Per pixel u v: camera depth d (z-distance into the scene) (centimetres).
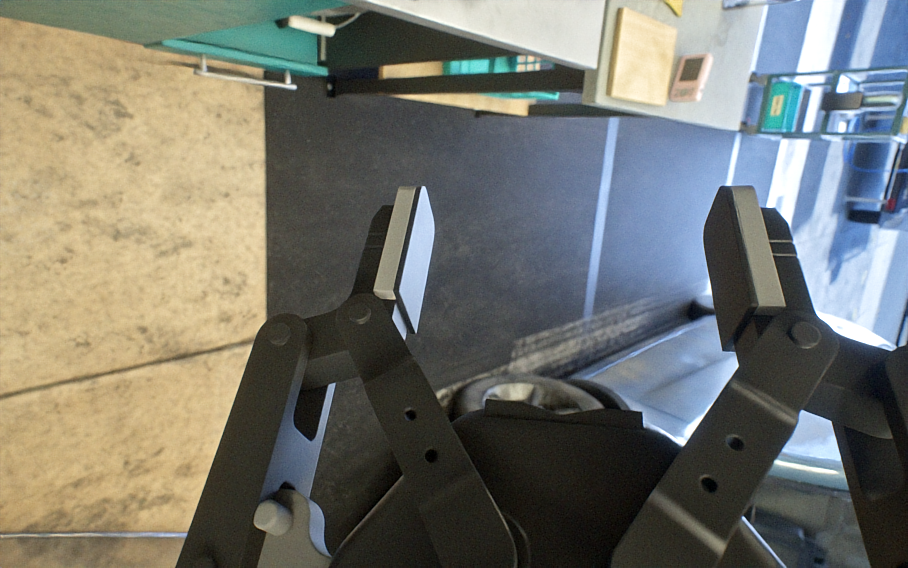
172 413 143.6
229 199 142.2
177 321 139.4
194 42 115.5
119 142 122.7
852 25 547.2
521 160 225.0
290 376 11.9
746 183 433.3
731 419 9.7
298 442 12.2
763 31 387.2
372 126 168.7
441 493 9.5
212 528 10.3
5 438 120.1
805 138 408.8
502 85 115.1
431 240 16.3
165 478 146.2
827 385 10.9
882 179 883.0
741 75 141.5
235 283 148.1
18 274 115.3
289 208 154.3
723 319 13.3
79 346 125.6
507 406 11.1
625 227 303.8
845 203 724.7
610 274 302.7
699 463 9.3
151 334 135.7
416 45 116.8
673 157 328.8
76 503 132.6
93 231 122.6
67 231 119.4
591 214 274.5
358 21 129.6
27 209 114.1
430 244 16.2
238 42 125.9
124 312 130.5
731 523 8.8
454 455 10.0
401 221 14.3
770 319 11.7
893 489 11.0
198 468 152.1
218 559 10.0
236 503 10.5
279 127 147.4
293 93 148.3
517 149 221.6
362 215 172.9
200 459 151.9
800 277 12.2
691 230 373.6
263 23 129.0
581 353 297.5
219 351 149.1
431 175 190.6
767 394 10.3
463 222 207.5
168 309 137.3
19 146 111.3
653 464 10.0
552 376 280.2
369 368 11.8
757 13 139.8
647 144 301.6
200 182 136.3
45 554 122.5
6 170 110.7
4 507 123.0
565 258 265.6
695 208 370.3
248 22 79.8
